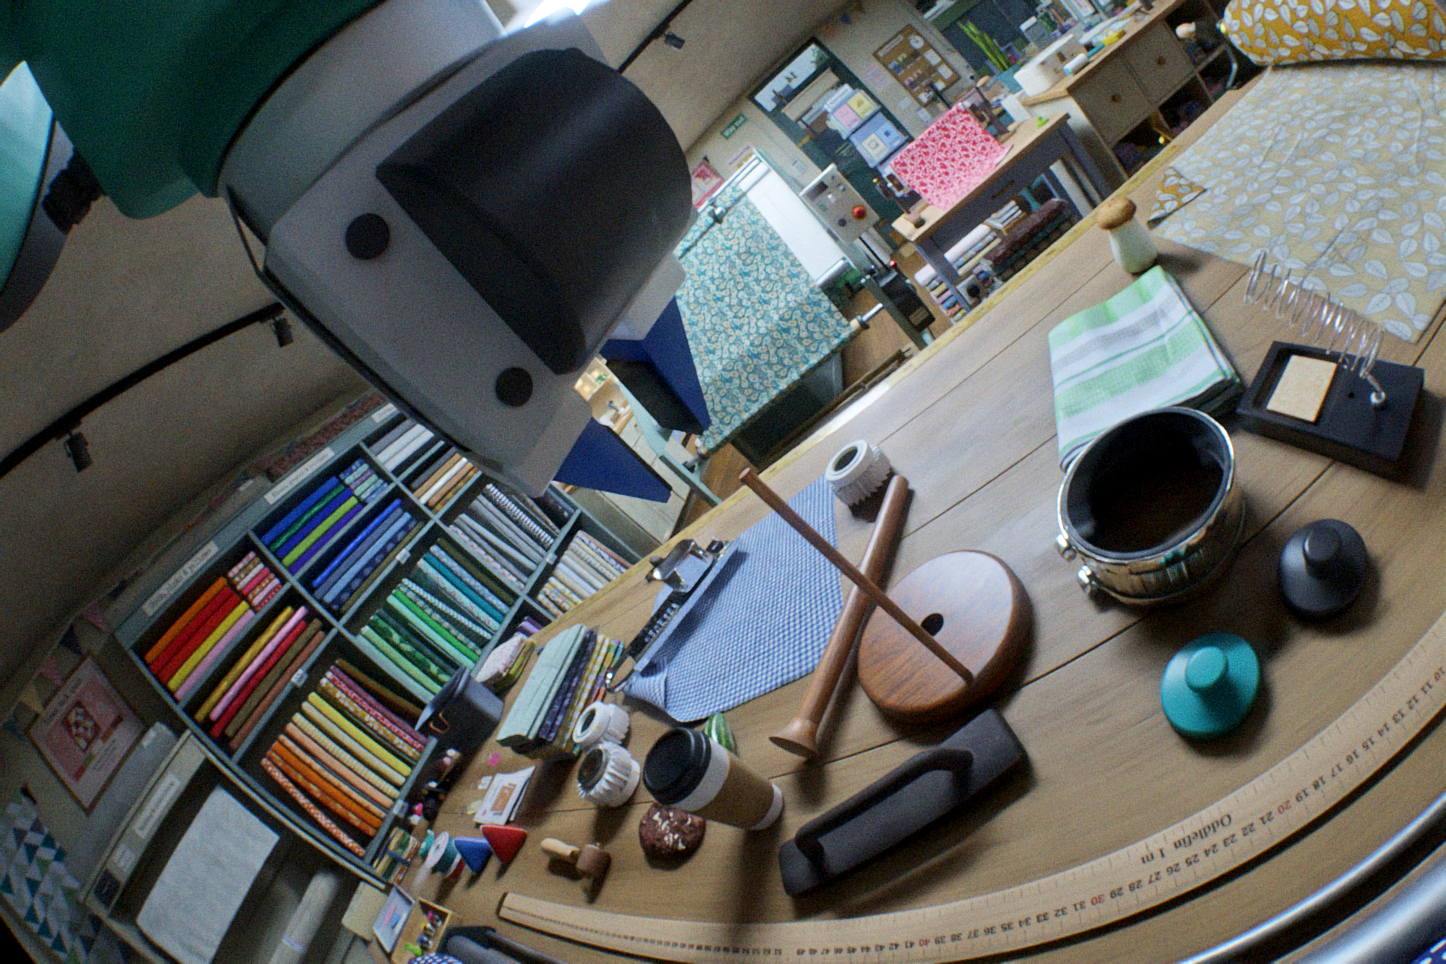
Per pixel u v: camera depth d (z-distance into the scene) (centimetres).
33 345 37.5
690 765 30.0
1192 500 26.0
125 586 102.0
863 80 480.3
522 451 7.7
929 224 174.6
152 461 112.8
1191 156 49.9
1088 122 143.9
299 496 196.3
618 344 12.3
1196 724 15.6
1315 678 11.8
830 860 24.7
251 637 141.7
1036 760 22.6
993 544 39.6
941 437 58.3
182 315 98.7
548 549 304.3
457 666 213.0
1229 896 7.8
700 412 14.1
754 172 221.1
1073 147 152.0
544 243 5.5
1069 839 17.0
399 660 188.3
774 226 214.8
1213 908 8.0
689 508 424.8
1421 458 10.7
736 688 50.7
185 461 137.5
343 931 88.6
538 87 5.6
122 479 95.8
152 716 85.4
